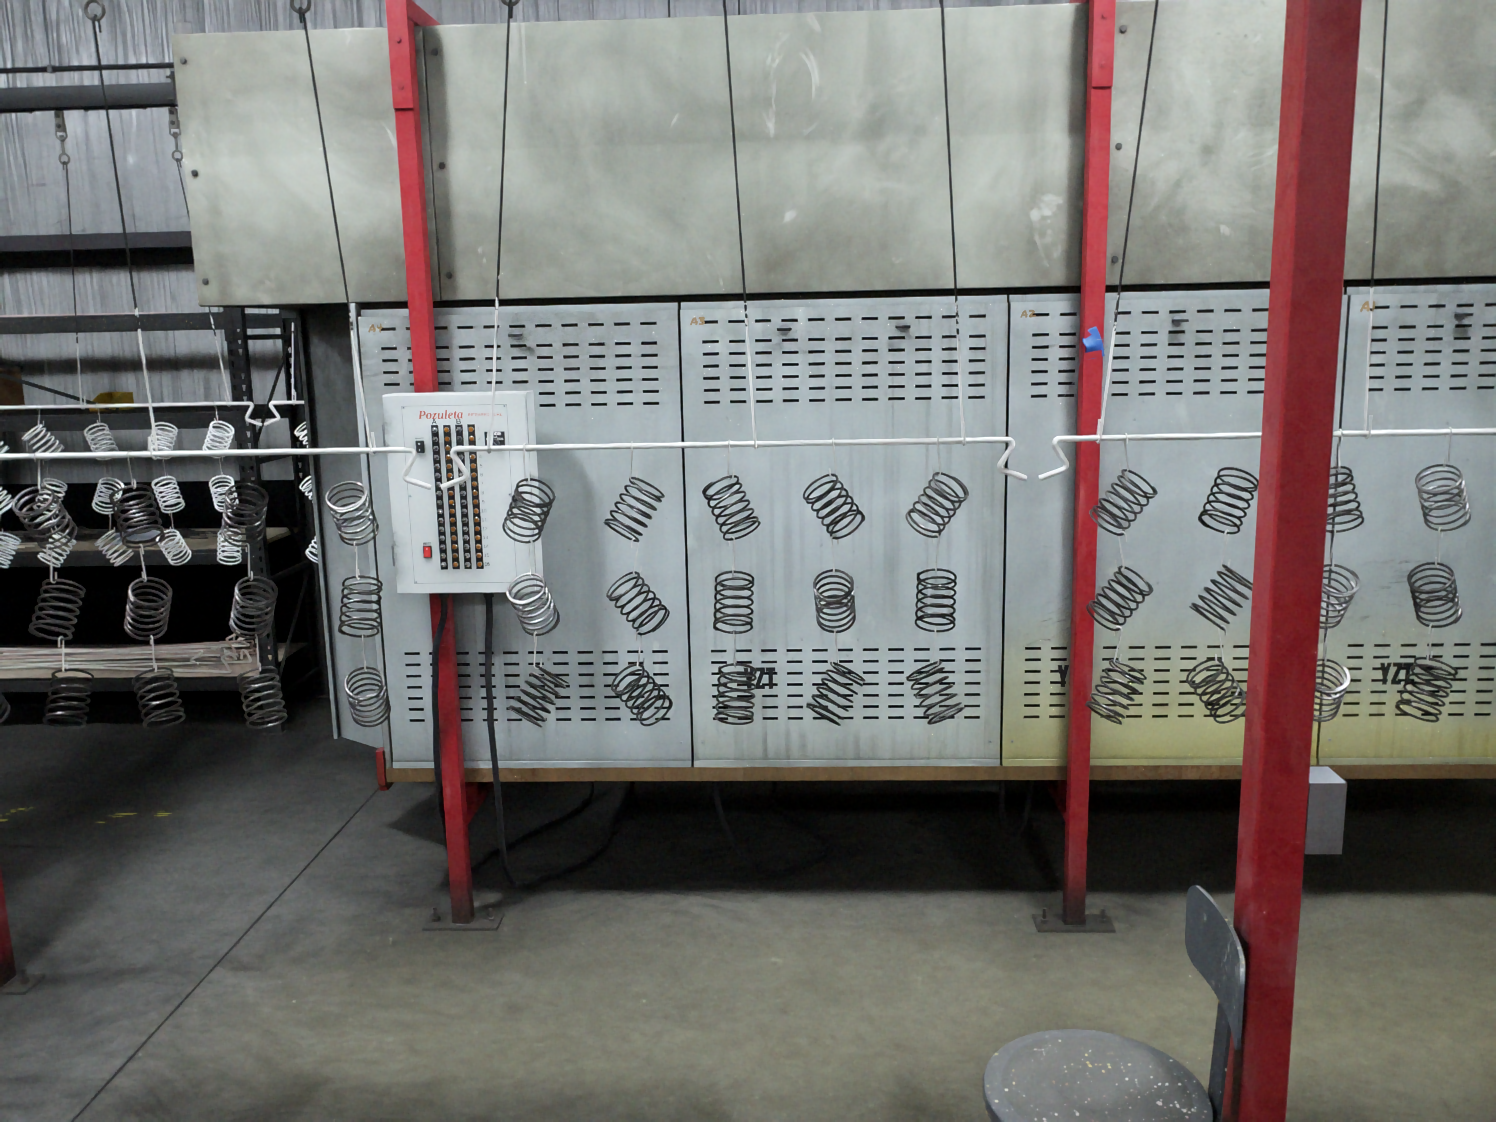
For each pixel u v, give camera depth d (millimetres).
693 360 3481
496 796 3669
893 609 3591
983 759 3658
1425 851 4157
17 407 4280
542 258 3468
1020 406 3463
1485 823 4373
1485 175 3309
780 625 3616
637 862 4205
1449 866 4040
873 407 3482
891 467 3512
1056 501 3509
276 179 3461
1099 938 3620
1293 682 1808
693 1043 3133
